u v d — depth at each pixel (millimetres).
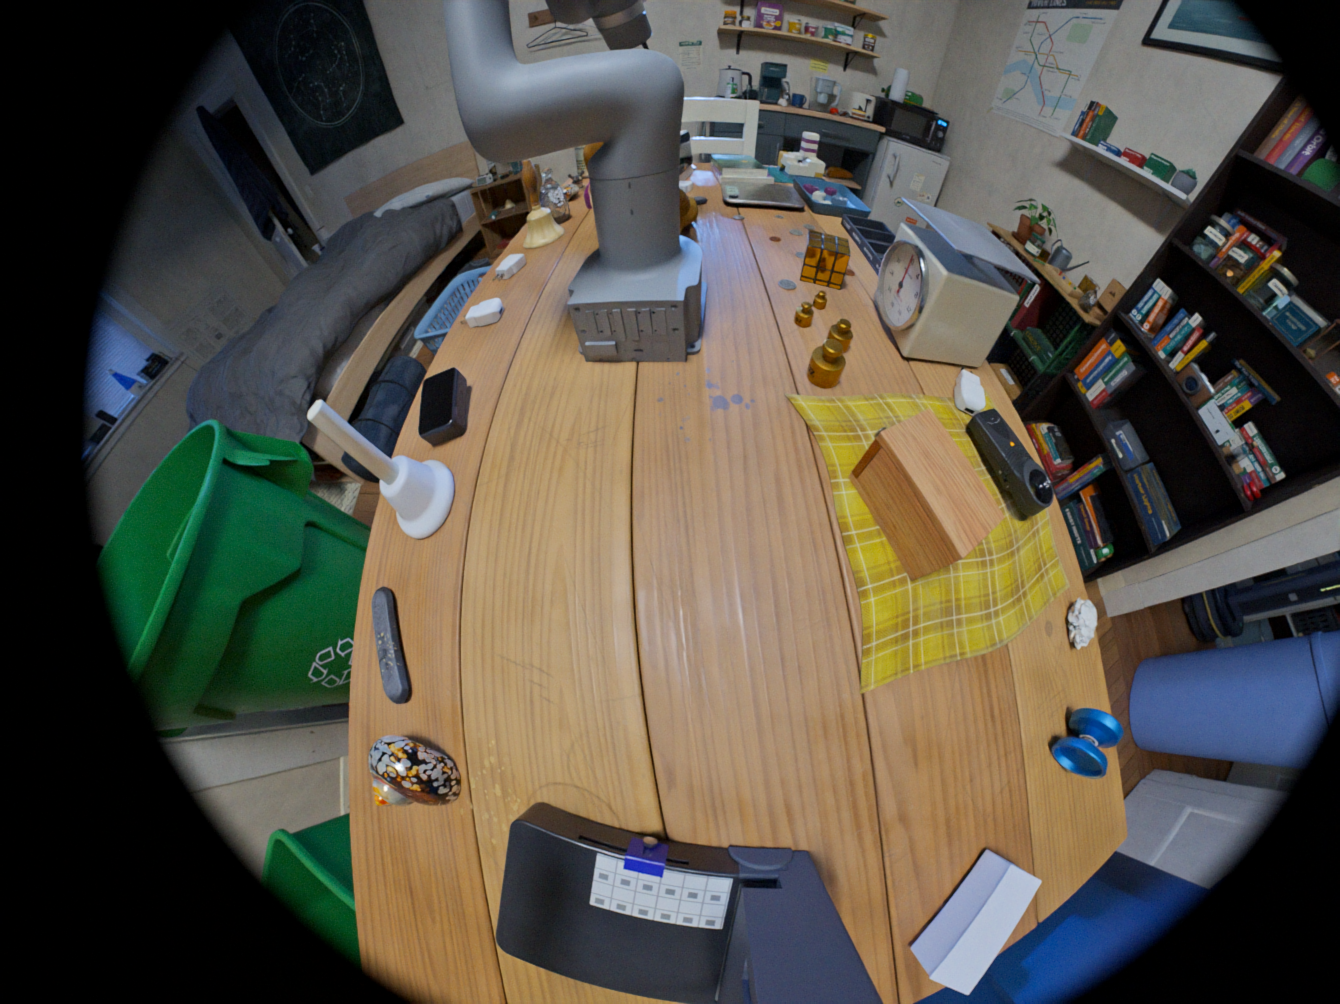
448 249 1410
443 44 662
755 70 1339
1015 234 1124
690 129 1681
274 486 259
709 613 215
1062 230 959
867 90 1437
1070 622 195
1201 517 449
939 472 207
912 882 86
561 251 459
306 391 559
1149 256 572
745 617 215
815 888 75
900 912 70
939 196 1780
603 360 327
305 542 301
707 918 65
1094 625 173
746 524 253
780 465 282
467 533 222
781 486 272
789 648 204
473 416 281
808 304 361
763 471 278
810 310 371
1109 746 98
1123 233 652
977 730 159
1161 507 551
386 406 895
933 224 260
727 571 232
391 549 194
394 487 179
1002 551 245
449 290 1253
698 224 519
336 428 122
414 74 720
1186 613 710
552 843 84
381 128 865
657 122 175
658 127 179
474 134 126
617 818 120
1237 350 312
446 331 1048
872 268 483
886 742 162
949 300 288
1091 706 147
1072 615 197
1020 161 1030
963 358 358
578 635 195
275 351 485
